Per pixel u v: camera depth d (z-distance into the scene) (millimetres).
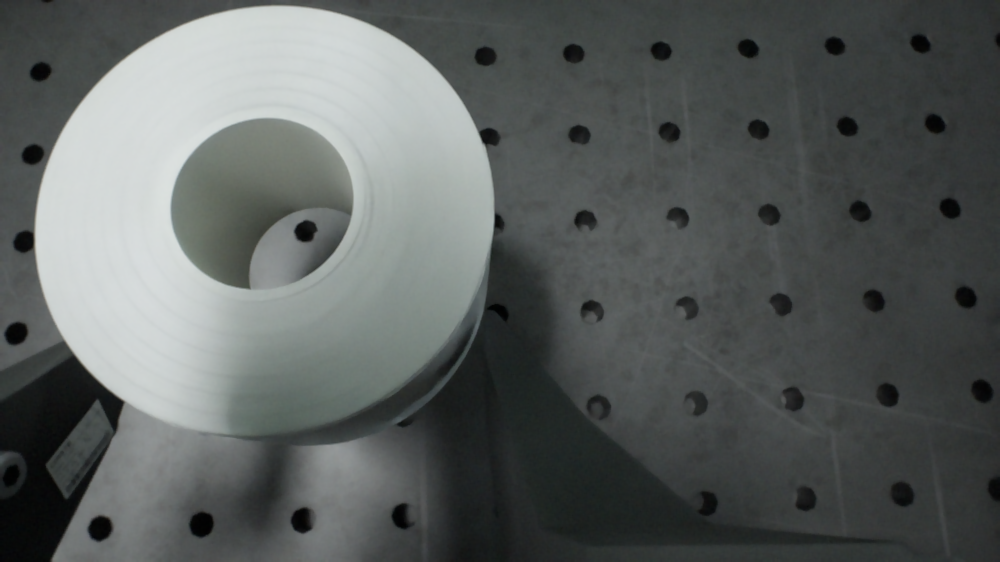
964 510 187
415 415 191
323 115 105
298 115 105
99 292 99
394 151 105
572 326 196
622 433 190
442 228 103
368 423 113
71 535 184
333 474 187
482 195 104
